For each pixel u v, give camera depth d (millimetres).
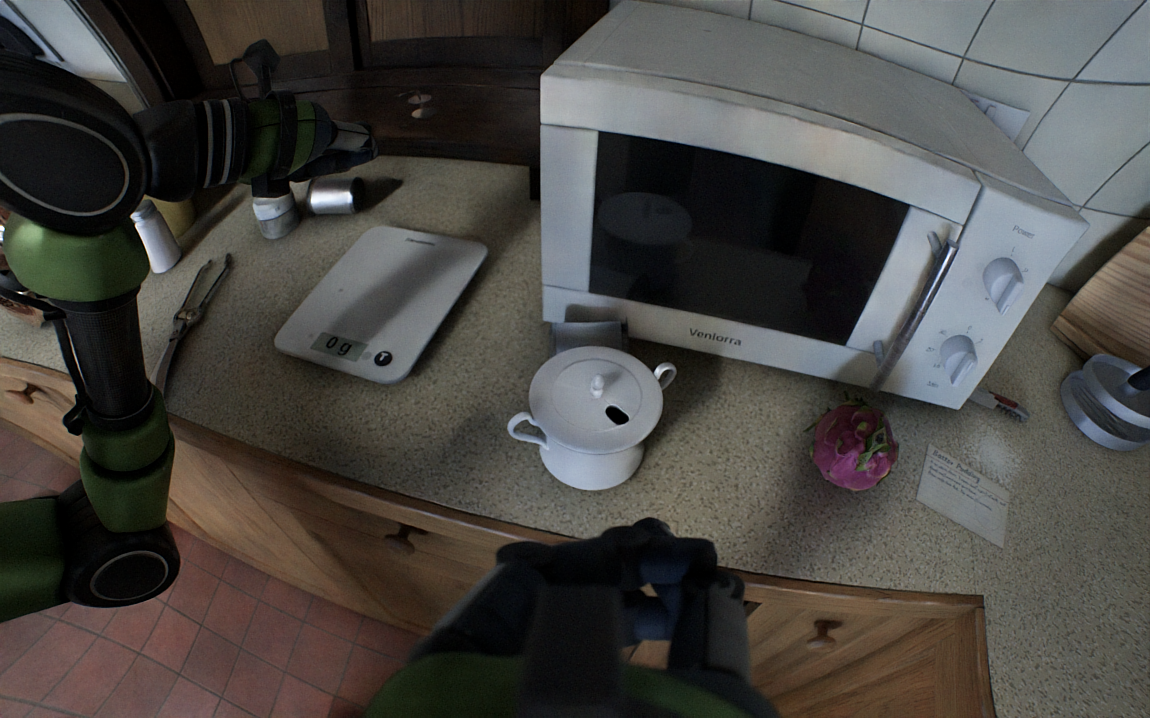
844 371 504
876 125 345
